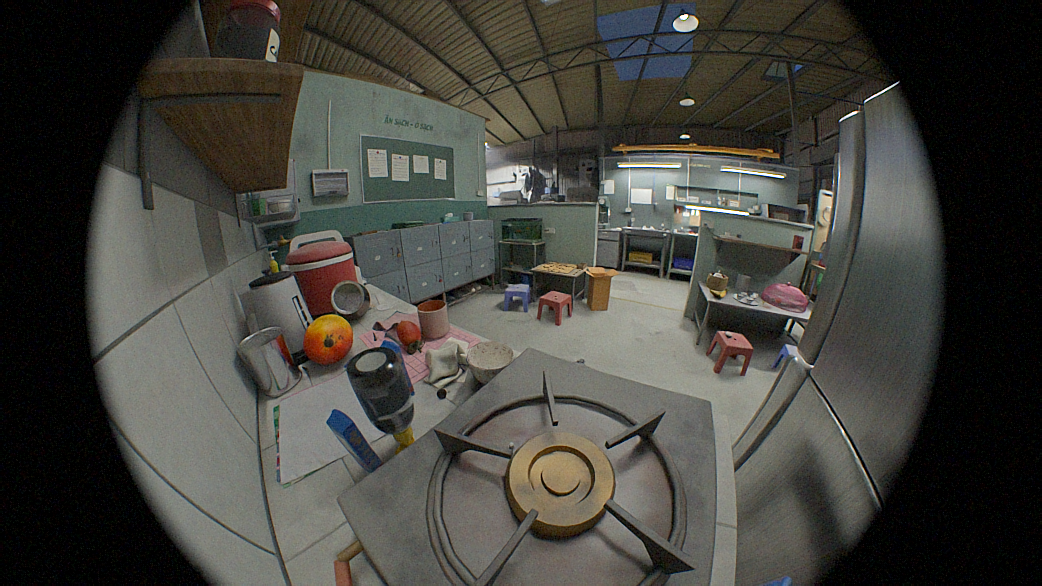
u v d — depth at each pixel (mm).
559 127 9426
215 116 114
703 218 1819
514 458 169
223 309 245
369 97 1616
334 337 392
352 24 2194
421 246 2109
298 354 395
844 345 105
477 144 2986
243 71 87
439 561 90
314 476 177
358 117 1605
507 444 204
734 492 141
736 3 1177
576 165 10070
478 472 171
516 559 96
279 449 189
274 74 116
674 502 114
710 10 1574
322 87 1224
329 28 2053
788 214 2310
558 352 1759
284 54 221
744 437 262
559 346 1841
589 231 2613
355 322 623
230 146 195
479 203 3269
